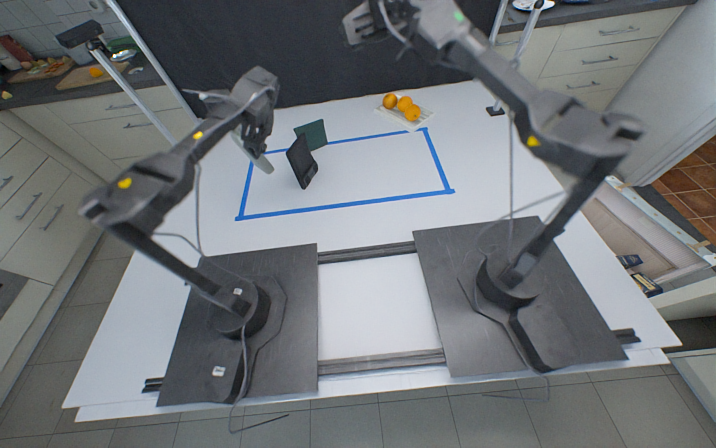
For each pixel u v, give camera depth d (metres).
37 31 1.614
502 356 0.549
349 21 0.446
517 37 1.348
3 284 1.344
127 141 1.675
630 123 0.298
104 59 0.793
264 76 0.478
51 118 1.507
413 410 1.143
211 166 1.084
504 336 0.571
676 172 1.723
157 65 1.059
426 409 1.140
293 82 1.192
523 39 0.854
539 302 0.595
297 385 0.559
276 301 0.665
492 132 1.018
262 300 0.617
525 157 0.922
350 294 0.700
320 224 0.847
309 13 0.976
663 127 1.482
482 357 0.552
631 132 0.299
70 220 1.708
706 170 1.706
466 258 0.677
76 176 1.779
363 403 1.177
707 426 1.015
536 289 0.544
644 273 1.176
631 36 1.391
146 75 1.386
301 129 0.979
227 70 1.118
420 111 1.056
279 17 0.983
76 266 1.764
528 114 0.321
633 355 0.557
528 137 0.323
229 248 0.831
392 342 0.620
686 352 1.034
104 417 0.597
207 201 0.966
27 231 1.482
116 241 1.900
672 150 1.446
